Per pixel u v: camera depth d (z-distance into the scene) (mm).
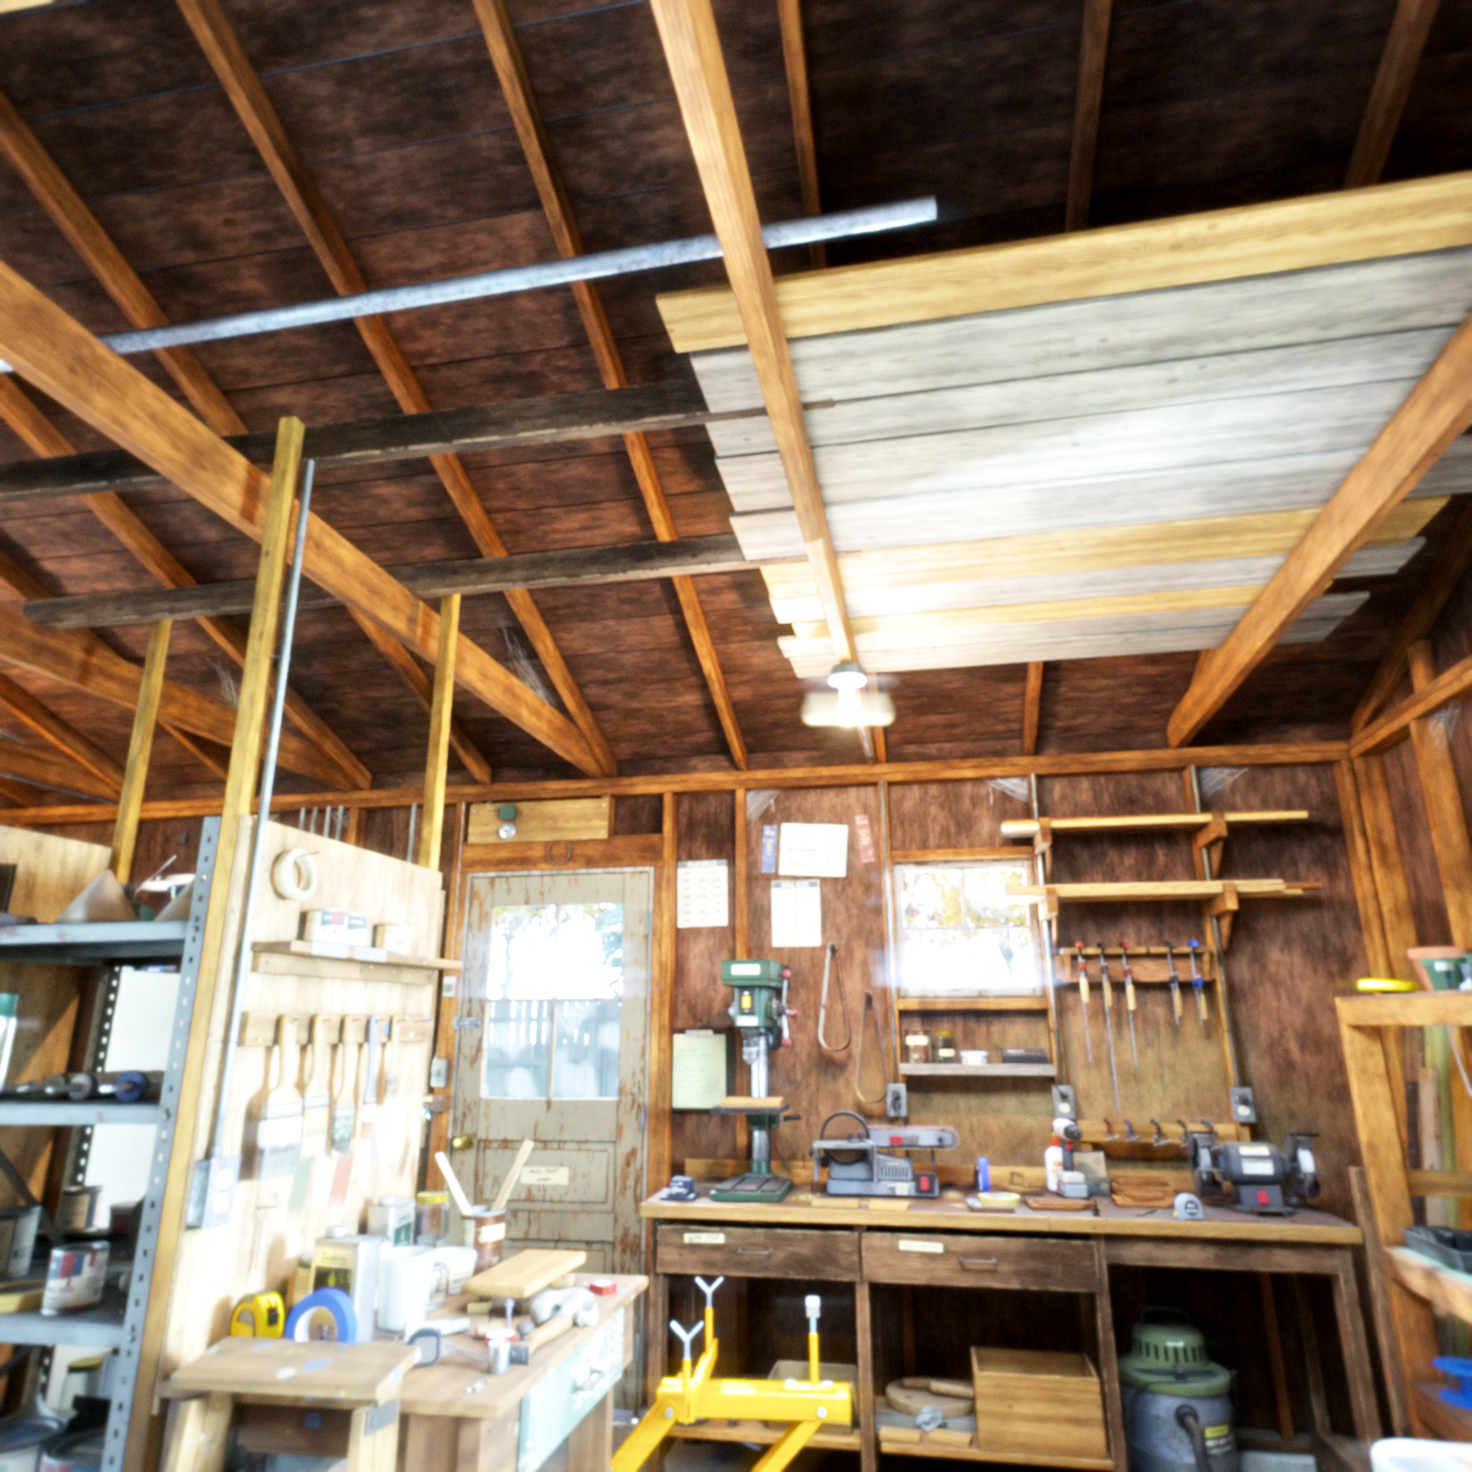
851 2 2071
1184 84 2161
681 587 3421
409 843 4474
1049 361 1877
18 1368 2493
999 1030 3903
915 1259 3109
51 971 2651
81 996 2737
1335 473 2266
